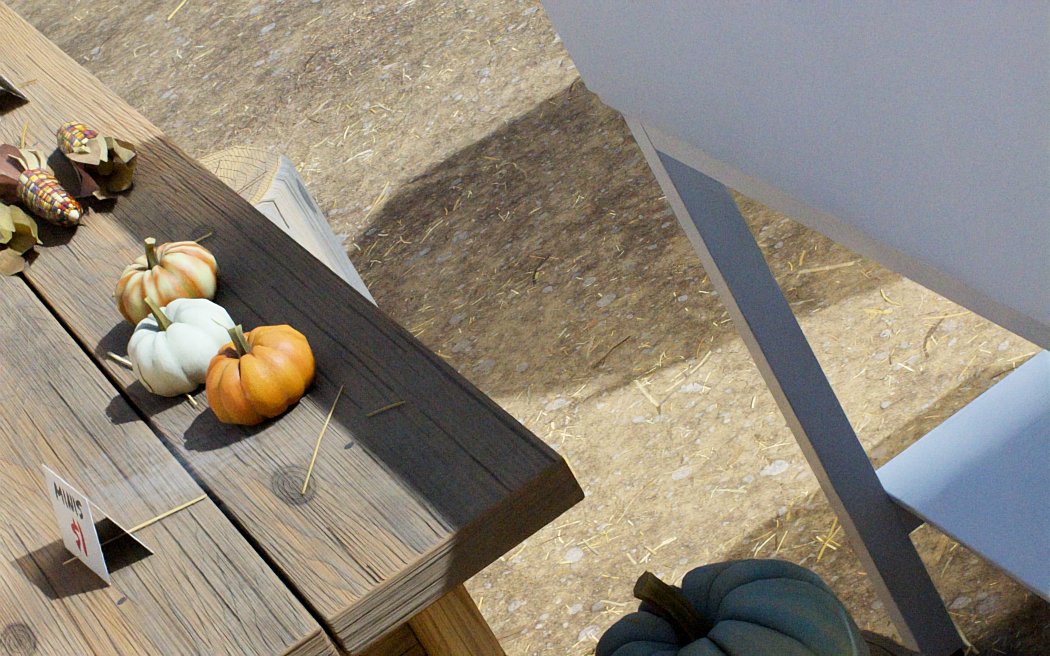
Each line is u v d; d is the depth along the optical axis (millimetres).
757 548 3791
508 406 4414
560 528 4058
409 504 2281
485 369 4545
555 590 3935
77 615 2387
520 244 4847
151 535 2442
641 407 4226
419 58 5735
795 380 3217
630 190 4820
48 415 2739
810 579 2574
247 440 2502
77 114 3398
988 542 3125
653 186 4793
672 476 4033
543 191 4973
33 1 7283
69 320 2903
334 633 2204
